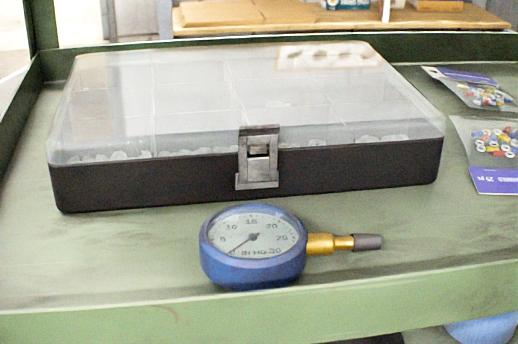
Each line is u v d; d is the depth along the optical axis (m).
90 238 0.396
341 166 0.433
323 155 0.426
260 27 1.855
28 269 0.366
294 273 0.351
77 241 0.393
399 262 0.374
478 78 0.659
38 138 0.530
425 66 0.665
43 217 0.418
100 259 0.377
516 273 0.316
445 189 0.453
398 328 0.322
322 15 1.979
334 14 1.994
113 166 0.404
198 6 2.002
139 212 0.425
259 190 0.433
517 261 0.311
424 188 0.454
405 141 0.432
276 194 0.437
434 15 2.027
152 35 2.208
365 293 0.303
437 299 0.315
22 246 0.387
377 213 0.424
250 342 0.308
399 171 0.444
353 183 0.443
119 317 0.285
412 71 0.687
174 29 1.826
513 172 0.466
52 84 0.650
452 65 0.710
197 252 0.384
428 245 0.390
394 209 0.429
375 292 0.304
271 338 0.309
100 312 0.282
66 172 0.401
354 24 1.897
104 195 0.415
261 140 0.405
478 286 0.315
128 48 0.651
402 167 0.443
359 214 0.423
